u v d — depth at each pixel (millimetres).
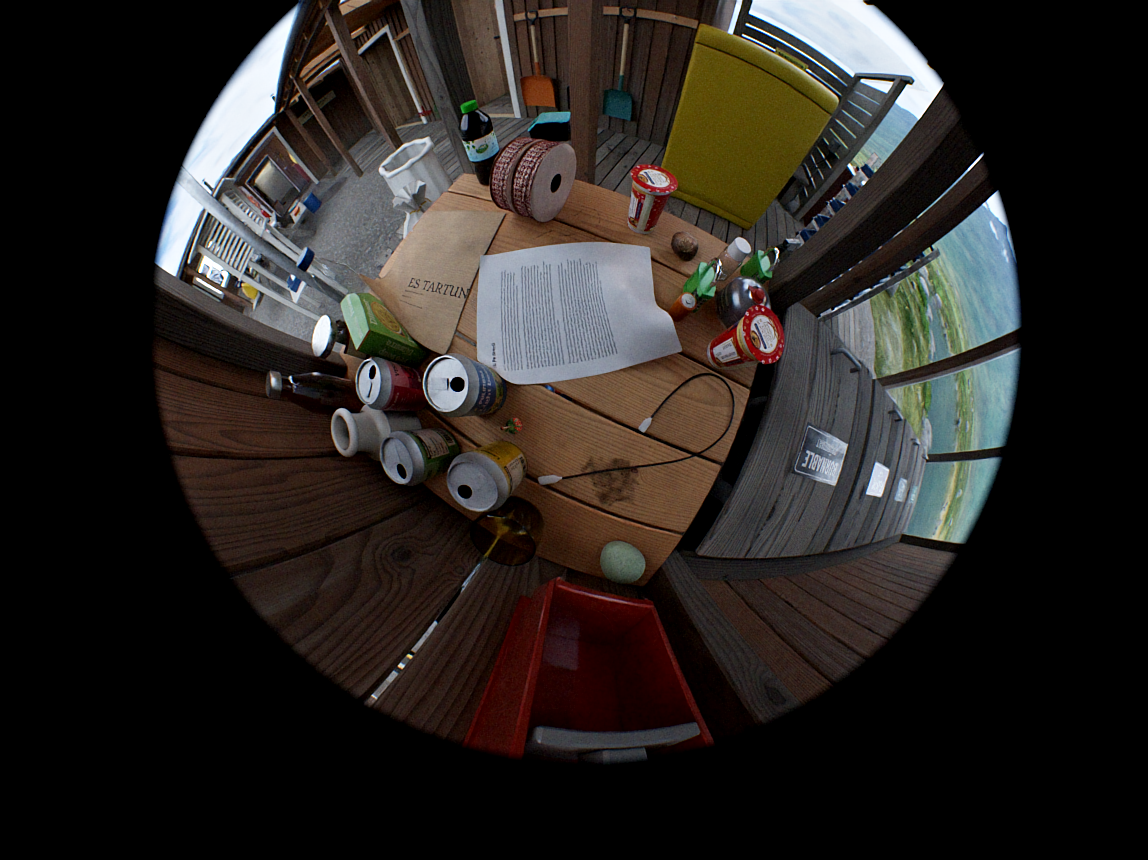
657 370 322
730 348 261
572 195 415
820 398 327
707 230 1444
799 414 320
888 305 1388
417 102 1776
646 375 320
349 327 196
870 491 218
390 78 1393
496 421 299
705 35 358
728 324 328
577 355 326
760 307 233
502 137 1815
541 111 1829
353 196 1735
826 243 208
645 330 286
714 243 389
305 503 65
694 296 303
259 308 1291
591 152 911
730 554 244
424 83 1438
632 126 1692
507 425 278
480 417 300
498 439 292
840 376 340
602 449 291
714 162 1098
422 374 293
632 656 57
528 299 349
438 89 212
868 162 384
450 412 198
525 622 83
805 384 337
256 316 1245
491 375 261
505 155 275
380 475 208
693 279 321
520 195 301
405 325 297
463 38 987
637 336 295
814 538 217
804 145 629
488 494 175
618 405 308
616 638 88
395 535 133
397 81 1569
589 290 346
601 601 110
